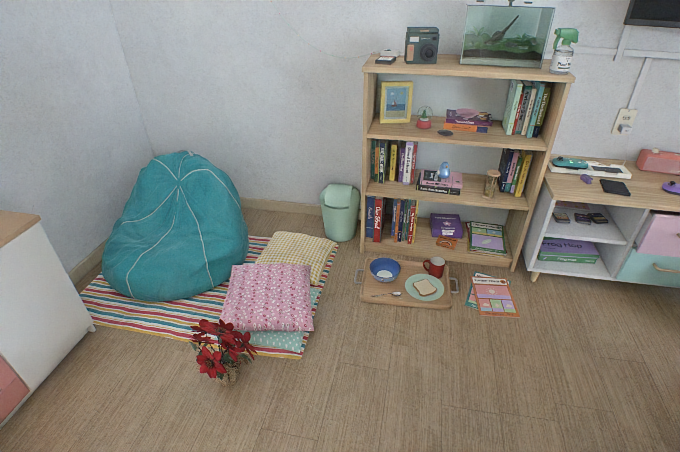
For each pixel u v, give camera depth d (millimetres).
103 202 1957
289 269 1594
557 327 1560
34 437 1205
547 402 1291
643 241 1449
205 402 1317
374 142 1770
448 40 1629
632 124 1643
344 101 1876
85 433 1221
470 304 1671
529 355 1452
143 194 1910
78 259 1836
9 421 1248
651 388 1316
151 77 2017
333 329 1578
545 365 1413
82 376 1399
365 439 1207
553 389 1331
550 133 1464
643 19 1335
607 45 1507
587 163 1605
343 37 1712
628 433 1189
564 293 1719
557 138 1757
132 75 2033
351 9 1640
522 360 1435
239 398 1329
